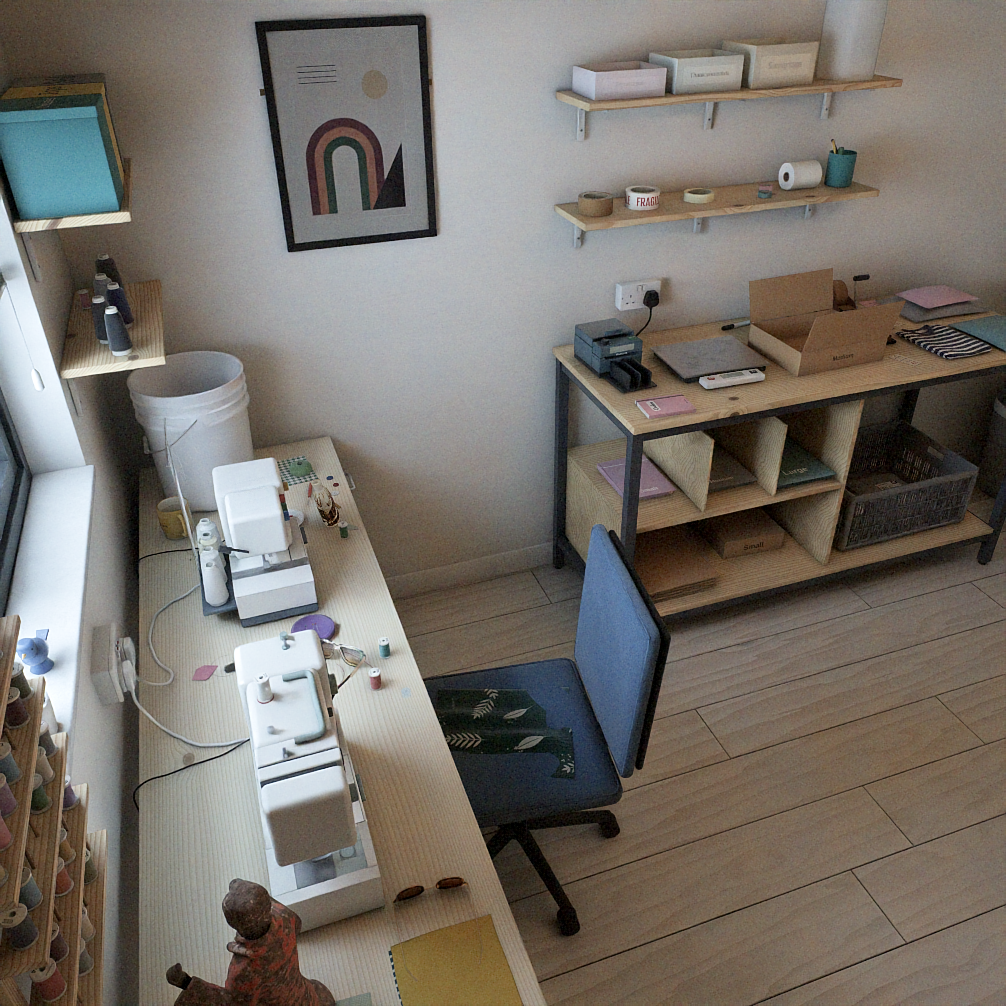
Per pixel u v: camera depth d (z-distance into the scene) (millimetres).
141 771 1716
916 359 2841
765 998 2048
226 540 2103
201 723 1818
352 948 1409
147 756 1747
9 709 1012
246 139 2349
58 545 1768
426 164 2519
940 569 3395
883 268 3276
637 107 2408
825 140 2923
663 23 2555
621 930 2192
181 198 2370
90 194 1789
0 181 1732
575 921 2166
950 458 3339
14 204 1822
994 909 2227
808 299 2967
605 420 3210
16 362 1876
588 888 2290
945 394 3727
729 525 3235
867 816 2460
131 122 2242
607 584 2000
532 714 2176
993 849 2366
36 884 969
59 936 988
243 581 2057
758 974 2094
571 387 3089
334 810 1310
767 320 2931
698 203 2704
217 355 2504
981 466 3843
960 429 3871
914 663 2966
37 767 1066
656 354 2839
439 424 2989
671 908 2239
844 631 3106
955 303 3157
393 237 2595
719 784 2561
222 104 2288
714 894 2270
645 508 2848
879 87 2619
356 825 1500
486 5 2376
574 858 2365
